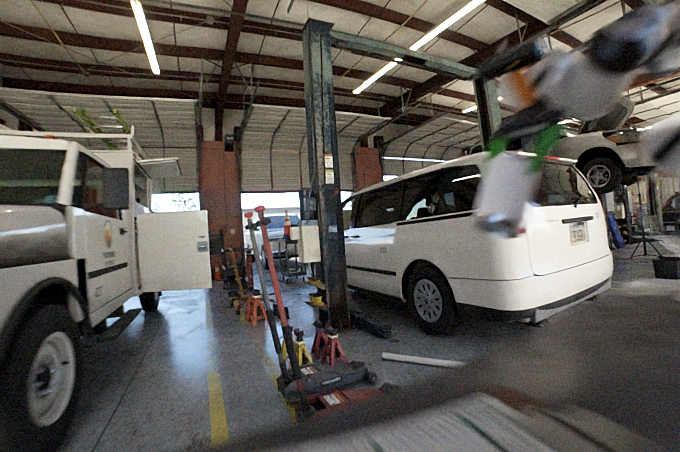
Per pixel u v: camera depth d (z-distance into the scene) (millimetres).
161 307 4844
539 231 2211
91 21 4388
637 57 435
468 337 2736
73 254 1762
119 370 2332
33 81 6064
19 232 1253
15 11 4034
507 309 2153
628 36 431
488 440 241
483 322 3102
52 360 1449
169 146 7802
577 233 2455
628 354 361
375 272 3777
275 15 4854
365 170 10563
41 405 1333
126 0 4086
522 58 464
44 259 1409
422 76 7652
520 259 2144
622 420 246
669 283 663
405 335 2994
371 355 2566
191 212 3565
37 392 1329
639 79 6927
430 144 11142
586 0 3614
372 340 2938
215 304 5005
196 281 3526
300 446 259
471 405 299
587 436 217
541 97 522
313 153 3438
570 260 2331
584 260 2423
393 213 3504
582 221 2467
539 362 379
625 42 434
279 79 7545
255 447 263
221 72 6413
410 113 10881
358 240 4156
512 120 544
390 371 2223
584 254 2454
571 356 380
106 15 4307
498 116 4916
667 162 544
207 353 2756
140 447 1394
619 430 210
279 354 1887
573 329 473
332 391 1684
